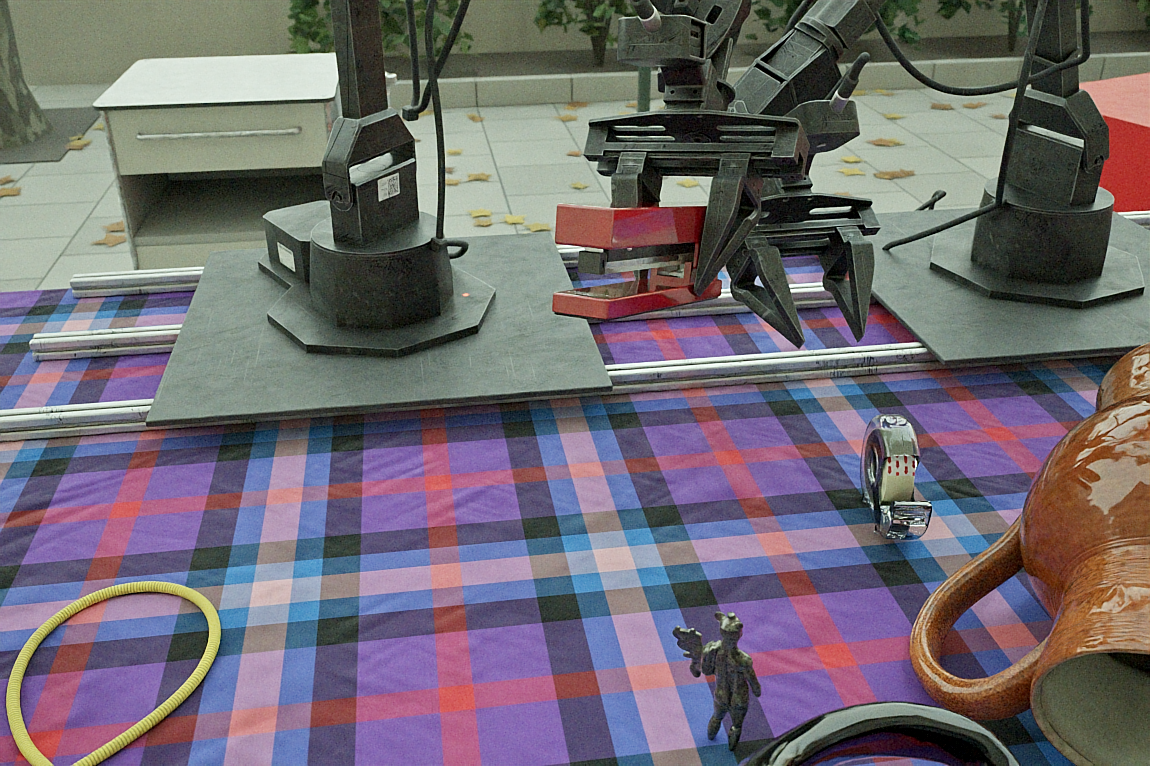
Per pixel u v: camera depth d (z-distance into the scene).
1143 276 1.110
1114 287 1.063
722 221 0.698
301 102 2.071
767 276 0.805
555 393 0.902
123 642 0.669
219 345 0.978
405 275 0.972
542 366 0.938
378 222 0.979
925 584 0.714
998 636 0.669
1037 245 1.063
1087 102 1.018
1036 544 0.607
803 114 0.779
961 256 1.138
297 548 0.753
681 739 0.597
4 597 0.707
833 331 1.059
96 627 0.681
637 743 0.594
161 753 0.590
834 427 0.896
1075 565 0.578
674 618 0.686
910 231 1.231
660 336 1.051
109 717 0.613
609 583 0.717
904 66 0.957
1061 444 0.618
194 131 2.091
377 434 0.889
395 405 0.885
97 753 0.581
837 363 0.966
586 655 0.656
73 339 1.005
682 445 0.872
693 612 0.691
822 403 0.932
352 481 0.827
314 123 2.115
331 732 0.602
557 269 1.135
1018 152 1.100
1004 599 0.700
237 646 0.665
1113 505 0.560
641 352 1.021
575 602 0.700
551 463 0.849
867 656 0.654
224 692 0.630
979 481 0.823
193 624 0.683
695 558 0.740
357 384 0.911
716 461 0.850
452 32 0.895
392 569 0.731
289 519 0.783
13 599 0.706
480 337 0.990
